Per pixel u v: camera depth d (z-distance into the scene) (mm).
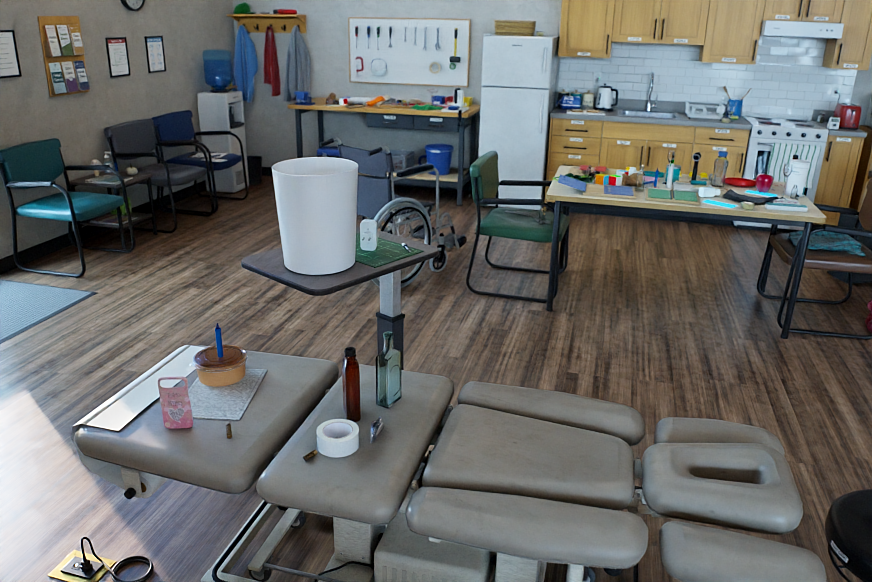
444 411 2119
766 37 5975
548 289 4216
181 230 5721
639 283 4740
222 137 6714
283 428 1974
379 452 1847
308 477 1742
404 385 2185
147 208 6183
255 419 1986
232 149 6763
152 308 4193
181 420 1922
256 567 2054
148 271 4796
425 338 3870
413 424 1981
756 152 5751
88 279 4632
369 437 1910
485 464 1807
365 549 2079
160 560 2248
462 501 1657
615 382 3432
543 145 6145
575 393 3325
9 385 3286
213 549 2303
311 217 1951
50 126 4991
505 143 6226
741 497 1650
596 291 4586
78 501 2510
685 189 4095
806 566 1483
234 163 6361
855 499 1789
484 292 4482
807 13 5528
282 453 1841
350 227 2032
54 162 4915
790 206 3728
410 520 1648
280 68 7247
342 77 7109
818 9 5540
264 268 2080
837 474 2738
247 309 4205
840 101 5994
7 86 4583
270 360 2330
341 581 2013
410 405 2075
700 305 4388
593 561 1554
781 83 6070
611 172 4512
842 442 2952
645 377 3485
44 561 2224
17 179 4599
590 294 4533
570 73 6511
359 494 1689
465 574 1938
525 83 5999
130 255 5108
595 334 3956
